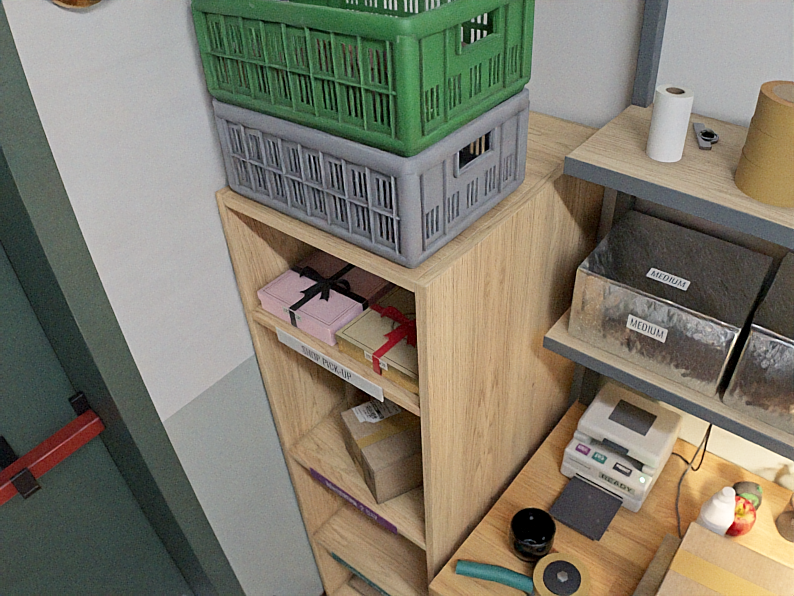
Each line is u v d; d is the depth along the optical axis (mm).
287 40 791
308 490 1642
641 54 1049
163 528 1510
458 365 1022
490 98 854
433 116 776
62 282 908
